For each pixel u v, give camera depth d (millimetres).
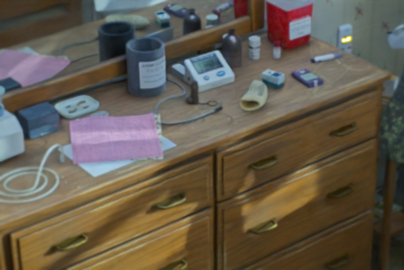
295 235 3352
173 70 3343
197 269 3147
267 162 3155
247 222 3200
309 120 3204
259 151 3118
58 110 3139
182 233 3056
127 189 2883
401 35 3210
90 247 2871
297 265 3412
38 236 2753
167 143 2994
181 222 3046
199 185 3025
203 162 3010
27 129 3012
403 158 3443
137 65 3179
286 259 3369
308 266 3447
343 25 3668
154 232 3001
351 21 3862
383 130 3435
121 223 2905
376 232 3737
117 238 2916
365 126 3357
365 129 3363
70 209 2802
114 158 2925
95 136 3027
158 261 3040
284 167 3206
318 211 3375
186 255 3098
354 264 3587
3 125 2888
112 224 2887
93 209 2832
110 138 3016
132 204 2903
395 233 3732
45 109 3037
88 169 2883
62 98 3240
